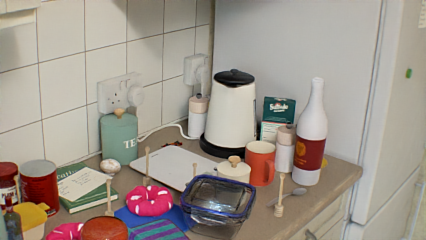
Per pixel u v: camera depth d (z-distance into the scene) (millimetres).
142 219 1192
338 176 1434
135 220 1187
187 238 1133
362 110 1473
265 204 1282
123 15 1431
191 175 1369
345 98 1499
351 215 1645
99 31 1380
